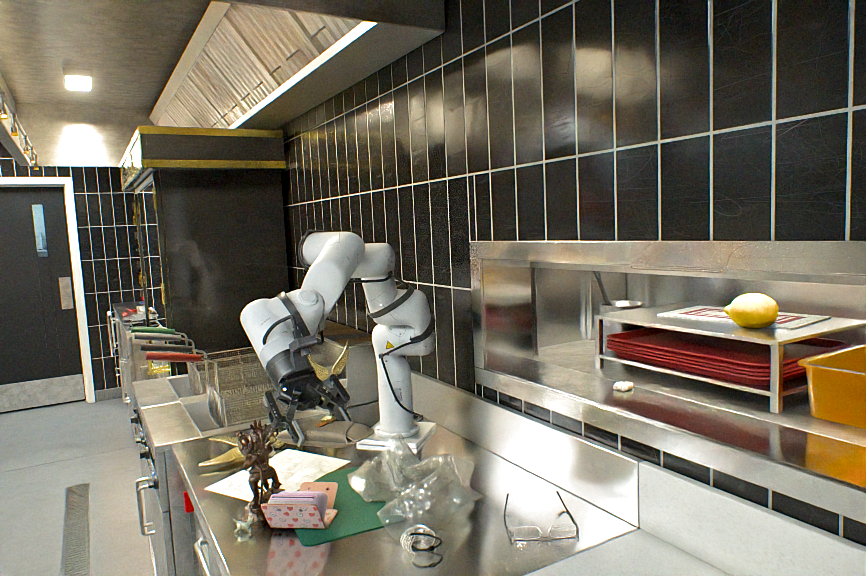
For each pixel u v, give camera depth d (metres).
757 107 0.913
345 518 1.252
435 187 1.754
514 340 1.638
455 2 1.581
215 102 3.097
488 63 1.481
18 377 5.470
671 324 1.349
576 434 1.314
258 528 1.232
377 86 2.022
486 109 1.506
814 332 1.192
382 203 2.069
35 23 2.564
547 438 1.378
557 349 1.789
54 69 3.259
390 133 1.970
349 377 2.038
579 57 1.218
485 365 1.600
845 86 0.807
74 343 5.669
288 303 1.133
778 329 1.238
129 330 3.979
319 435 0.983
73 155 4.164
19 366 5.468
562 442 1.334
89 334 5.632
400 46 1.743
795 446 0.977
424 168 1.799
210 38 2.551
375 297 1.587
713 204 0.990
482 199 1.555
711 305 1.598
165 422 1.966
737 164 0.948
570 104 1.252
